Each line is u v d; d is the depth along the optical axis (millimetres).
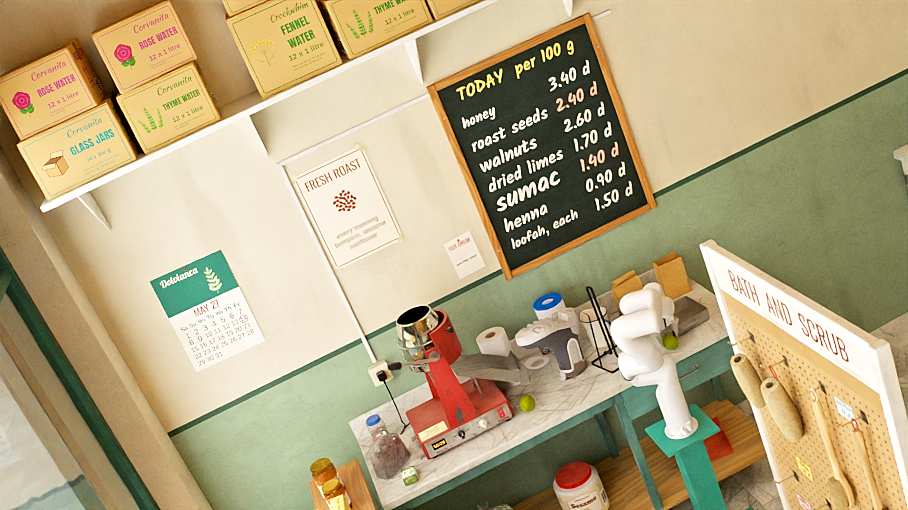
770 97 4520
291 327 4260
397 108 4099
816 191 4718
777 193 4668
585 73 4255
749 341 3031
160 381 4183
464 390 4307
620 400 4139
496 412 4111
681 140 4469
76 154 3585
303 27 3660
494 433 4116
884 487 2566
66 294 3788
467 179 4247
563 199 4392
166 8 3543
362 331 4345
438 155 4210
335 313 4292
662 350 4178
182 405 4236
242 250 4116
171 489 4115
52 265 3745
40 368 3841
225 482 4383
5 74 3520
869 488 2565
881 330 5040
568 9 4143
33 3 3655
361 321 4331
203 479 4353
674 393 3808
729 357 4192
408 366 4121
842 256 4858
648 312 3560
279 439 4390
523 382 4183
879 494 2576
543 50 4181
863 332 2333
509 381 4174
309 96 4009
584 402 4067
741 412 4713
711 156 4528
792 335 2684
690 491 4019
